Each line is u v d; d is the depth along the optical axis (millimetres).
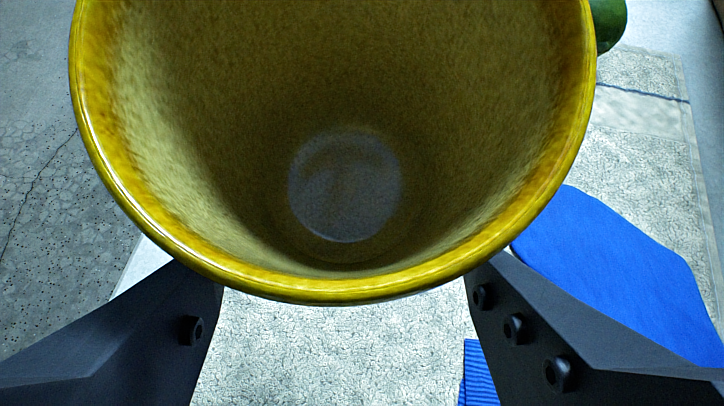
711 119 368
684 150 344
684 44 410
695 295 275
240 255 80
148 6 88
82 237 1185
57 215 1209
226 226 105
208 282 110
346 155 177
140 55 88
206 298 109
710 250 305
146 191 73
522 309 93
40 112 1361
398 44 133
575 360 77
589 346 78
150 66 92
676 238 307
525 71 93
